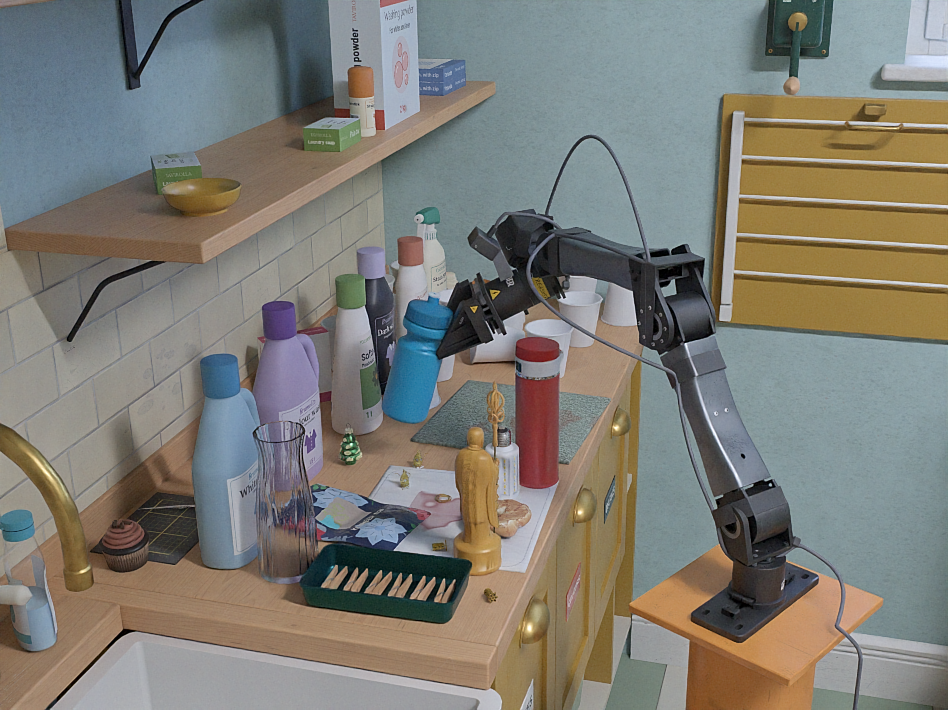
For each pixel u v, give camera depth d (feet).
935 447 8.330
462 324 5.838
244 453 5.180
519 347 5.736
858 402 8.371
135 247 4.626
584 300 7.881
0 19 4.669
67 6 5.066
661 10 7.816
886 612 8.873
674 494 9.020
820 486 8.670
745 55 7.769
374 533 5.463
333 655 4.822
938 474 8.392
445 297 7.954
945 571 8.630
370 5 6.410
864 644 8.950
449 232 8.784
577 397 6.979
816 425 8.516
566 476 6.079
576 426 6.602
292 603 5.027
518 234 5.829
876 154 7.700
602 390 7.114
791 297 8.182
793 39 7.304
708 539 9.073
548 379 5.753
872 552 8.737
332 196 7.915
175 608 5.004
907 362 8.176
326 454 6.356
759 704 4.864
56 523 3.722
